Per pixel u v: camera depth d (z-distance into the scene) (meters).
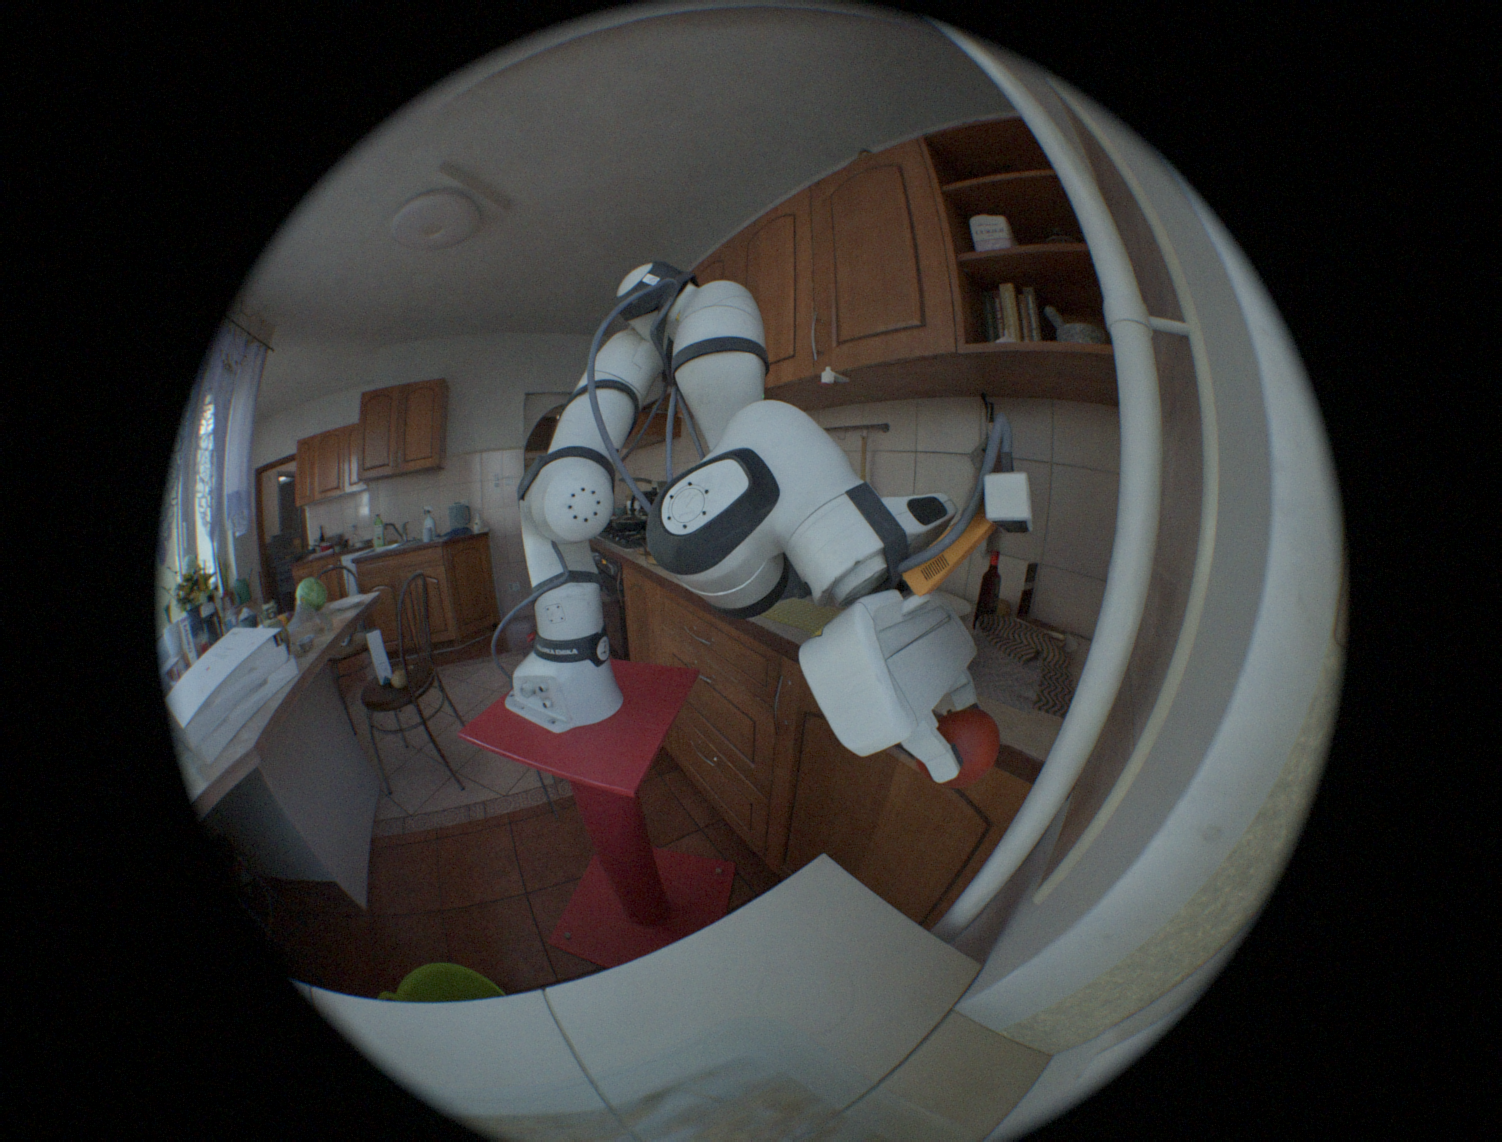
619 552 1.446
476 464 2.455
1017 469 0.738
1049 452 0.656
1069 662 0.542
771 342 0.933
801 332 0.836
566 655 0.495
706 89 0.353
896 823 0.527
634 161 0.730
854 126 0.519
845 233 0.627
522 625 2.844
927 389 0.814
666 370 0.453
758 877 0.956
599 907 0.772
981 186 0.330
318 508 1.936
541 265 1.412
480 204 0.634
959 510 0.897
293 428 1.375
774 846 0.862
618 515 2.373
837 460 0.263
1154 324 0.068
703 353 0.319
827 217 0.644
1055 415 0.616
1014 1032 0.073
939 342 0.561
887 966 0.177
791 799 0.770
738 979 0.176
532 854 0.910
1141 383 0.087
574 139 0.493
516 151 0.433
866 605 0.184
